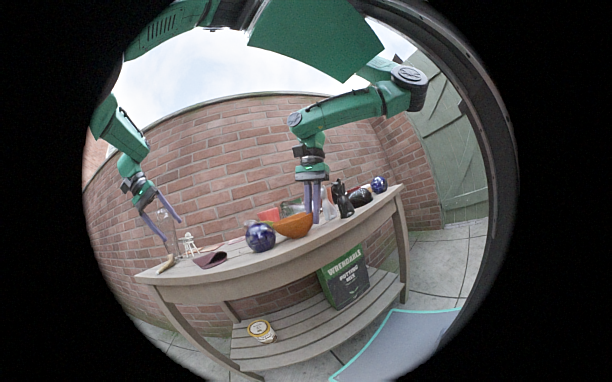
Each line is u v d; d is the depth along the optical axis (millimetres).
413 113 759
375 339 132
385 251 885
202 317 305
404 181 1067
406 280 345
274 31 91
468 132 296
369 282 478
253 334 229
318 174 293
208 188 596
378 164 1111
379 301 336
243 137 739
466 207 402
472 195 336
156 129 497
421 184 880
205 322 292
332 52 150
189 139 605
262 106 848
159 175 475
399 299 355
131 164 105
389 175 1141
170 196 487
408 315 155
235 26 92
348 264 466
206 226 540
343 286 430
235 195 641
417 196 941
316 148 305
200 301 140
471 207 345
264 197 694
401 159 1048
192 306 314
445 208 623
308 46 132
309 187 313
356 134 1114
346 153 989
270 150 778
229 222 593
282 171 771
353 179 938
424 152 784
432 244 608
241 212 632
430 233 752
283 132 847
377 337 137
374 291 422
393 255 854
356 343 211
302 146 239
